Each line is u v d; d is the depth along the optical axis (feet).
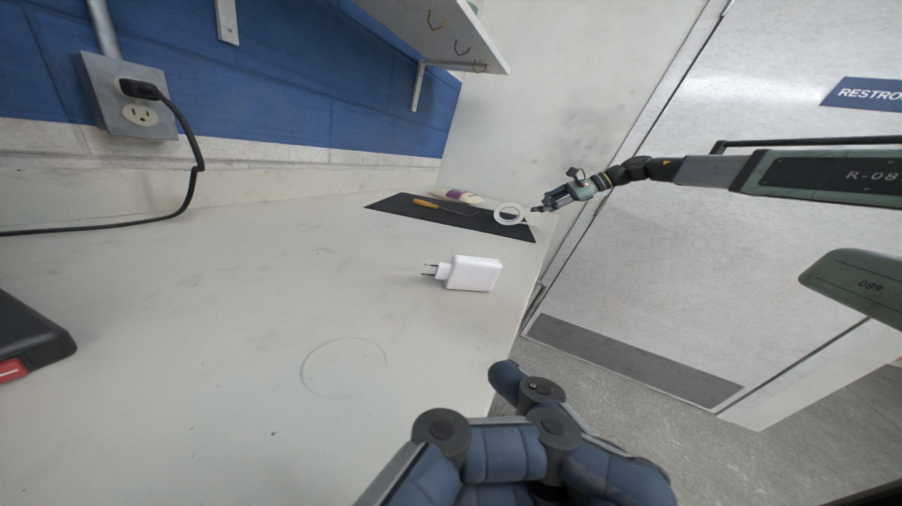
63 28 0.987
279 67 1.650
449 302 1.091
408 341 0.837
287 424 0.549
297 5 1.580
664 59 2.717
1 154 0.999
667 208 3.167
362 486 0.475
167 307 0.794
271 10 1.486
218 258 1.097
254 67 1.541
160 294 0.840
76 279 0.838
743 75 2.537
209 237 1.255
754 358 3.367
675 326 3.615
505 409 3.335
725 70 2.573
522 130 3.504
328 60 1.892
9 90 0.955
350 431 0.558
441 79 3.156
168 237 1.187
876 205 1.097
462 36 1.944
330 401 0.611
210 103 1.448
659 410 3.750
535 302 2.432
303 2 1.599
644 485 0.212
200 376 0.612
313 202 2.111
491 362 0.815
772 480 3.076
